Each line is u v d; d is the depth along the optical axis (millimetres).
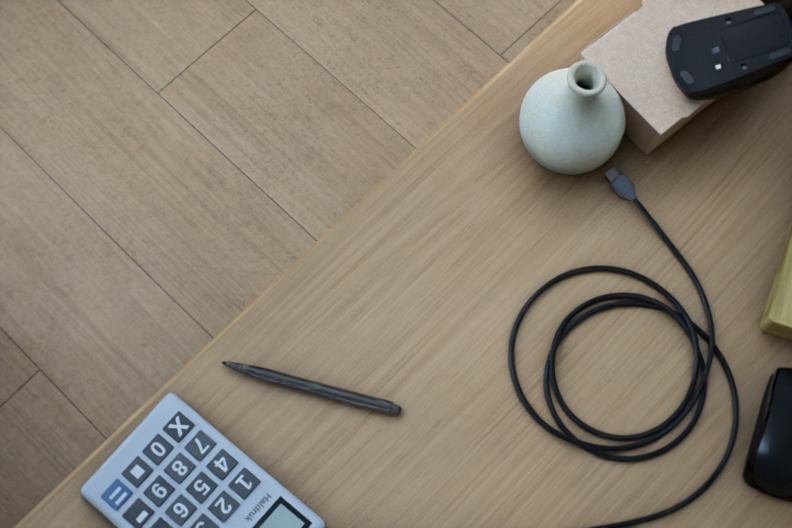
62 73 1897
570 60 1096
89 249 1806
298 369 998
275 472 970
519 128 1073
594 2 1116
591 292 1027
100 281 1791
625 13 1114
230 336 1004
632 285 1030
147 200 1834
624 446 981
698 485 978
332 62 1918
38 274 1791
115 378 1746
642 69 1033
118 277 1794
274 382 987
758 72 999
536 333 1014
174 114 1881
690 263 1039
